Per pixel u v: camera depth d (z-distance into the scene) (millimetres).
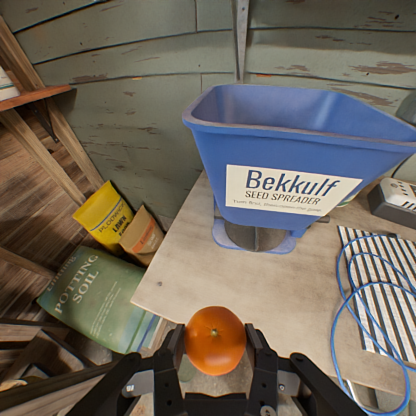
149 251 895
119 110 548
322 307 200
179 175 712
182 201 850
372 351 160
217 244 276
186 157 626
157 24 327
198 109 125
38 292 726
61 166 748
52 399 334
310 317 193
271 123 214
